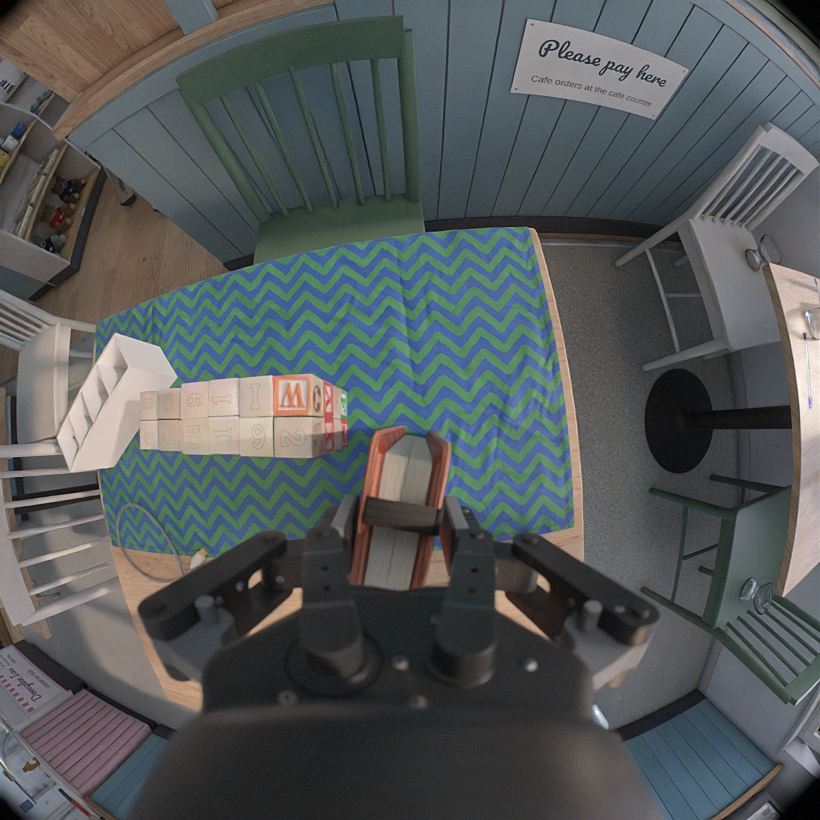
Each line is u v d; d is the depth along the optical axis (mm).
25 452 405
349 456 349
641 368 1042
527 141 628
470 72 425
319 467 351
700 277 654
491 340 346
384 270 358
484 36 329
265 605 91
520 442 339
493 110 531
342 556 86
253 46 256
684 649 941
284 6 233
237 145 544
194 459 361
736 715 512
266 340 362
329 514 136
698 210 565
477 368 346
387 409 349
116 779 474
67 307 1245
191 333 370
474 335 348
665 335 1040
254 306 365
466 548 99
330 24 245
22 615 273
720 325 624
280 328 362
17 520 1079
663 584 984
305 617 56
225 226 842
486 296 349
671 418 1005
